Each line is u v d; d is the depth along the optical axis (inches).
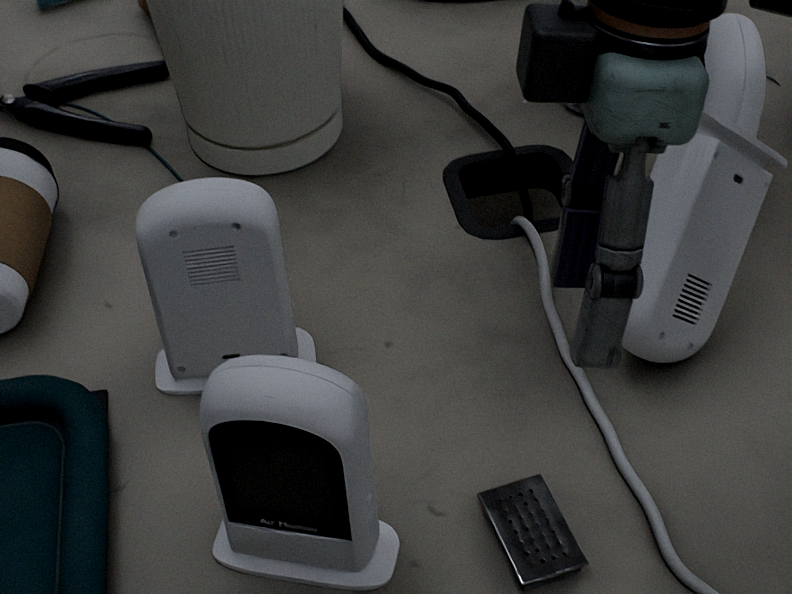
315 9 25.82
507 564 20.53
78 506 20.69
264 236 21.18
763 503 21.19
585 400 22.86
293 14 25.45
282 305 22.46
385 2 34.06
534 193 72.70
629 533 20.87
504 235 26.57
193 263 21.47
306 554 20.04
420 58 31.91
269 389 17.54
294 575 20.39
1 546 20.91
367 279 25.82
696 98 14.22
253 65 26.05
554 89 14.74
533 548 20.21
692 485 21.54
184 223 20.75
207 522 21.45
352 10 33.83
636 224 15.31
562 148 28.81
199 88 26.90
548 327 24.54
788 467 21.72
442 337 24.47
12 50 33.15
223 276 21.78
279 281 22.03
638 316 21.94
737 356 23.72
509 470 21.97
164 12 25.69
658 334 22.19
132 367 24.28
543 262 25.05
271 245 21.36
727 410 22.75
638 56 14.20
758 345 23.91
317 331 24.77
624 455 21.84
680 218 21.78
